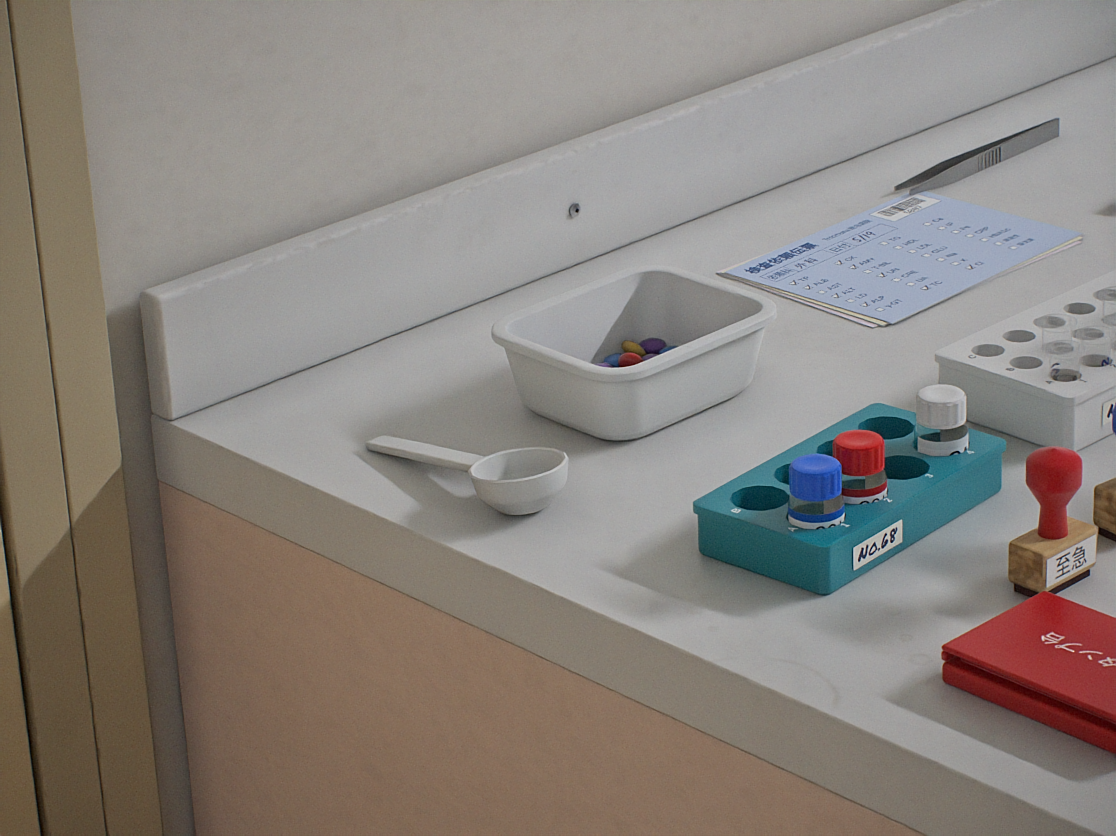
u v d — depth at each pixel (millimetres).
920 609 1242
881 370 1456
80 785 1469
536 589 1275
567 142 1578
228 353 1448
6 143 1345
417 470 1379
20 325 1375
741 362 1421
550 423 1418
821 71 1678
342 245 1478
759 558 1270
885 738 1153
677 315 1470
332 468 1385
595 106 1599
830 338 1492
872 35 1714
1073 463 1229
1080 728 1142
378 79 1495
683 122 1615
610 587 1271
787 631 1230
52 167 1365
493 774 1337
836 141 1701
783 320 1515
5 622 1415
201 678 1485
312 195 1486
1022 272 1557
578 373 1374
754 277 1561
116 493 1437
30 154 1355
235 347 1450
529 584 1278
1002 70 1783
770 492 1297
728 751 1219
